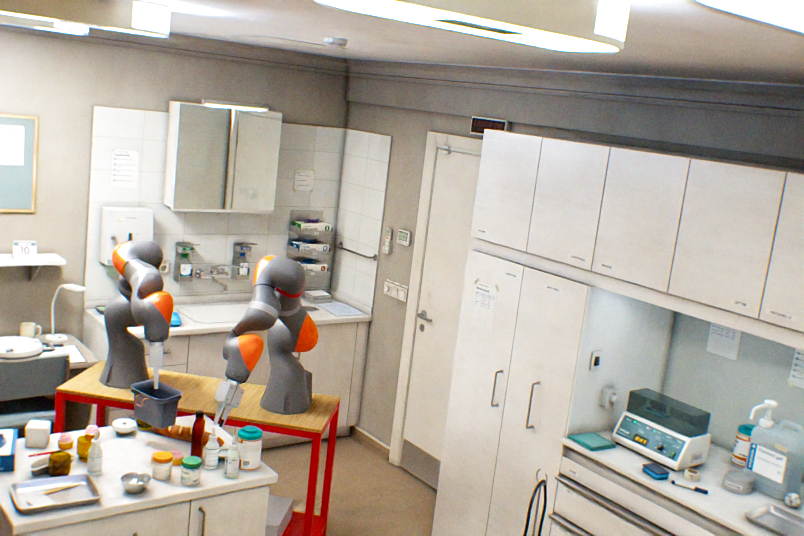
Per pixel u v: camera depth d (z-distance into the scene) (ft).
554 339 12.188
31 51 15.522
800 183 9.350
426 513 16.575
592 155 11.588
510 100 15.577
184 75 17.316
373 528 15.756
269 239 19.252
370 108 19.130
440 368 17.398
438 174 17.326
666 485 10.835
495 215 13.076
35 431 11.280
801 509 10.597
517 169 12.692
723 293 10.101
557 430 12.178
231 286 18.928
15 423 14.657
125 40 16.409
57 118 16.032
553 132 14.914
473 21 4.409
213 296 18.693
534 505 12.558
